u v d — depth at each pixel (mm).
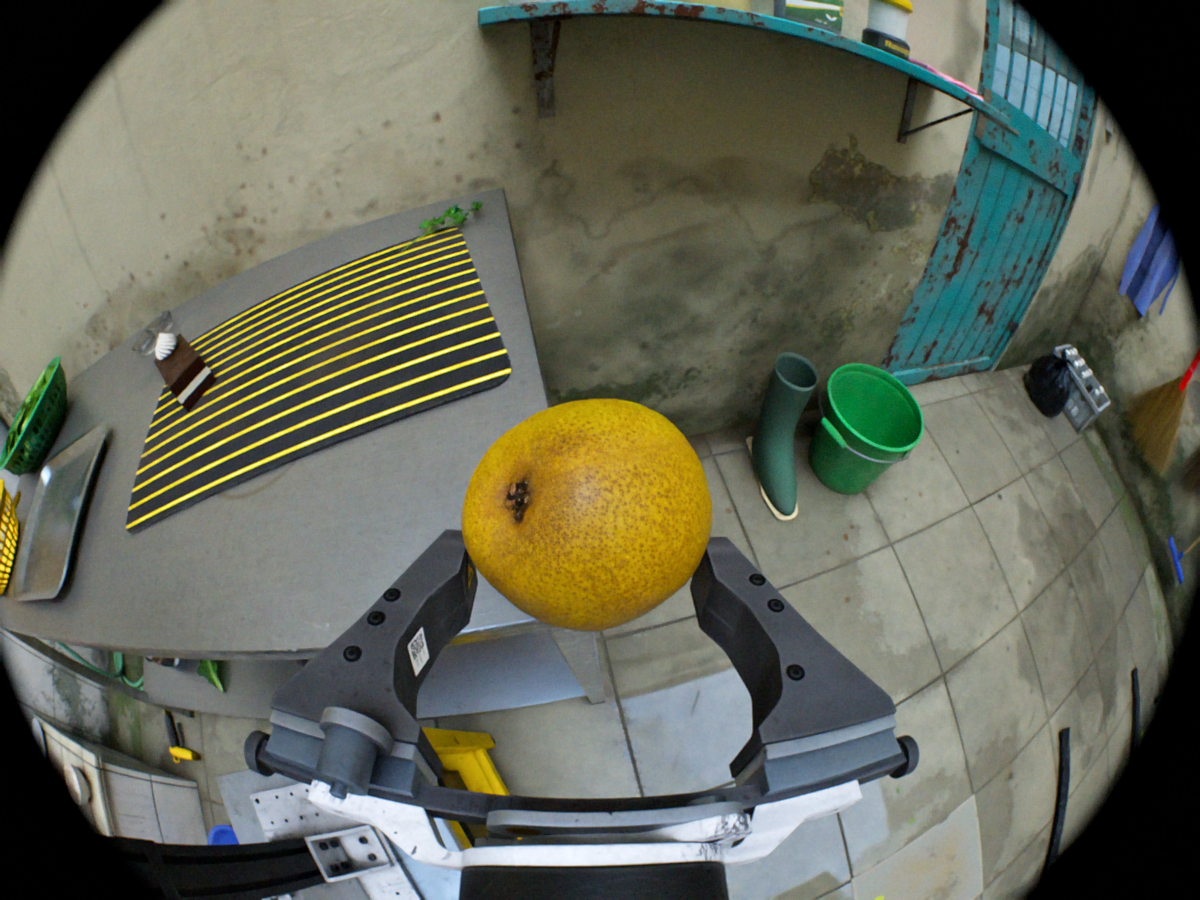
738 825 59
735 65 479
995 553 954
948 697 753
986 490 1079
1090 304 1057
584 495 113
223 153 389
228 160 403
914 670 817
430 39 381
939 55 394
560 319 843
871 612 923
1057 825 325
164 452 324
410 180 553
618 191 650
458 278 433
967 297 1026
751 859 65
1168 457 628
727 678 877
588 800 80
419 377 350
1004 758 594
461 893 53
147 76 194
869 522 1064
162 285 499
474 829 535
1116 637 633
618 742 812
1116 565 792
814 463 1148
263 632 231
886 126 560
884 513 1075
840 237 784
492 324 383
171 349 354
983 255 883
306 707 83
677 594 1000
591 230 702
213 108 321
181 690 639
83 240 322
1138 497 875
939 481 1116
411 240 499
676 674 892
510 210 640
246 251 538
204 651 218
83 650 660
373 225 555
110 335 499
